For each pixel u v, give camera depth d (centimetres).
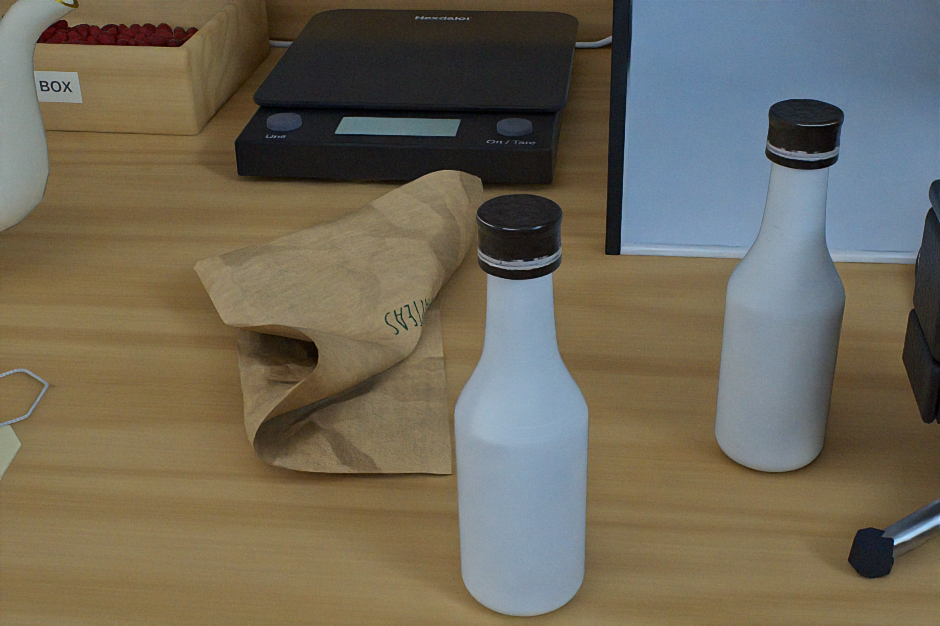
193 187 68.6
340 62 76.4
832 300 42.6
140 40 83.7
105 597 40.9
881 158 68.8
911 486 44.9
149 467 46.8
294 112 70.8
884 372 51.4
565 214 64.7
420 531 43.4
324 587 41.1
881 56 81.2
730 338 44.1
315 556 42.4
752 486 45.1
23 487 46.0
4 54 55.1
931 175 66.8
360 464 45.9
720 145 70.9
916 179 66.4
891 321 54.8
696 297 57.0
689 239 60.9
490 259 34.8
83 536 43.5
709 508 44.1
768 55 81.9
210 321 56.0
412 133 67.6
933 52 81.0
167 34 85.6
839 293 43.0
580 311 56.1
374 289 53.6
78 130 75.8
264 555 42.5
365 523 43.8
